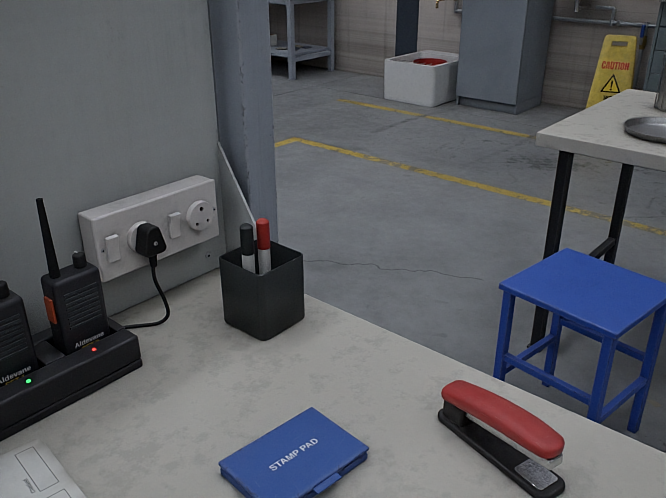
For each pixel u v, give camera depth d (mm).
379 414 723
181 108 898
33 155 760
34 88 739
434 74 5136
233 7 882
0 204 747
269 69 952
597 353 2201
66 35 750
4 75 711
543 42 5026
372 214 3284
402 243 2979
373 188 3614
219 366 804
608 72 4600
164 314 913
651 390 2024
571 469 648
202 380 779
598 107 2159
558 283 1688
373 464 655
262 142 983
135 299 930
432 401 742
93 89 793
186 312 918
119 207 836
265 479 617
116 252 831
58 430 702
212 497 618
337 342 849
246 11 891
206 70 912
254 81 937
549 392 2017
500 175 3794
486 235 3052
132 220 842
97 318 773
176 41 862
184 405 738
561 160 1942
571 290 1655
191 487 629
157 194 877
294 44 6117
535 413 723
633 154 1743
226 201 995
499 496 618
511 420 626
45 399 712
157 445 681
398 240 3008
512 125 4756
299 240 3014
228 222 1009
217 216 953
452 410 694
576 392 1623
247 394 755
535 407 732
